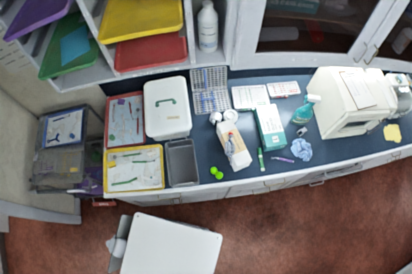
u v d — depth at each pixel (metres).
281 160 1.170
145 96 1.176
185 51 0.701
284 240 1.790
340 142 1.194
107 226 1.870
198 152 1.200
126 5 0.612
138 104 1.307
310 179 1.604
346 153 1.168
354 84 0.955
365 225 1.766
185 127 1.106
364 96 0.930
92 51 0.637
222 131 1.123
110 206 1.937
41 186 1.394
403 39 0.712
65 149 1.261
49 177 1.197
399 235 1.665
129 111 1.293
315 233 1.791
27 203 1.183
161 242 1.026
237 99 1.304
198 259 0.993
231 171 1.159
